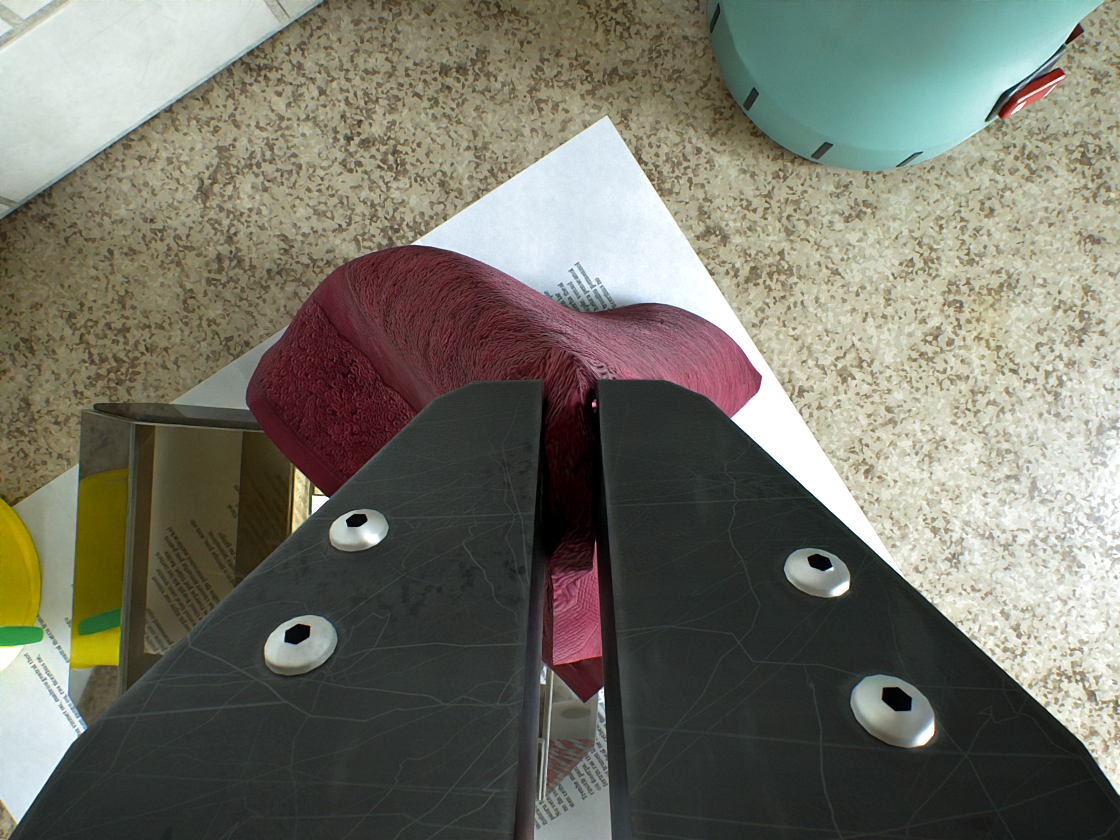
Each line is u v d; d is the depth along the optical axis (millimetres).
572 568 101
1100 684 328
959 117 273
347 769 50
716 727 53
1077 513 326
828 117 281
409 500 77
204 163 325
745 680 56
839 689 55
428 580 66
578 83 323
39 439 328
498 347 127
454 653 59
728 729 52
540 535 89
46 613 330
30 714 331
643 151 323
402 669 57
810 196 323
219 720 54
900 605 63
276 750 52
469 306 146
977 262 324
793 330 325
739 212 324
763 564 68
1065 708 328
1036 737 52
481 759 50
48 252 326
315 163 324
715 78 322
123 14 264
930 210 323
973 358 325
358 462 216
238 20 300
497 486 79
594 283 325
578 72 323
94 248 326
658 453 84
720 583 65
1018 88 266
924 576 327
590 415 99
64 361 327
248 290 326
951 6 213
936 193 323
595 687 207
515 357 116
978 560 327
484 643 60
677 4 321
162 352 327
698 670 57
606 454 84
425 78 323
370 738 52
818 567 65
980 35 223
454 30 322
